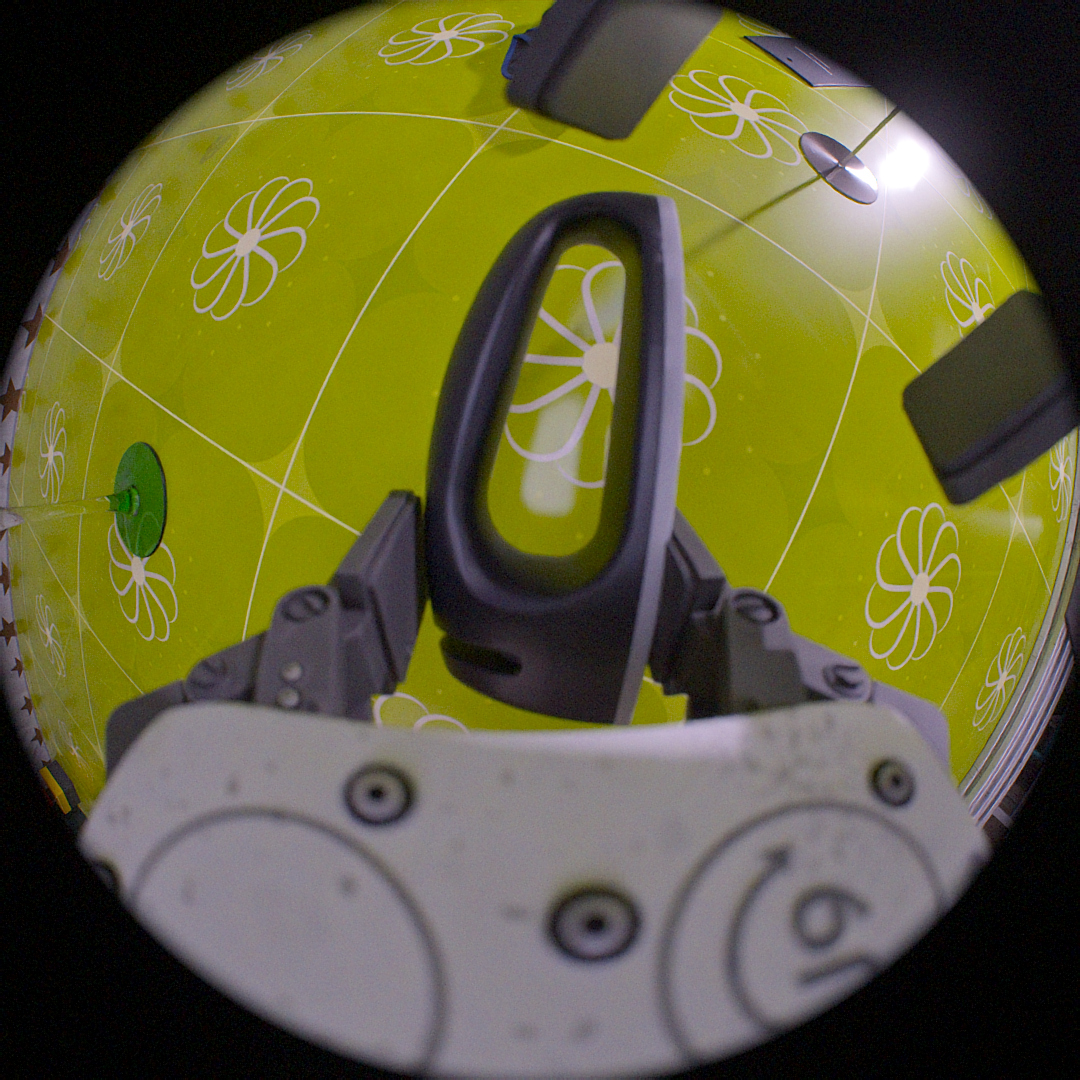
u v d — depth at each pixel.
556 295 0.152
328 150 0.140
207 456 0.166
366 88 0.131
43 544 0.185
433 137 0.140
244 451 0.165
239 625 0.178
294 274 0.153
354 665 0.065
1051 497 0.145
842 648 0.168
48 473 0.174
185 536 0.173
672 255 0.073
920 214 0.126
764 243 0.143
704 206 0.142
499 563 0.094
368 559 0.069
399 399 0.160
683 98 0.129
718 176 0.138
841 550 0.162
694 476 0.161
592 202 0.076
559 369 0.157
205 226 0.147
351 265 0.152
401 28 0.117
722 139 0.133
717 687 0.066
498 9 0.113
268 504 0.168
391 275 0.153
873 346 0.147
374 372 0.159
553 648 0.088
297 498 0.168
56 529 0.181
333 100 0.132
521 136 0.139
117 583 0.181
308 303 0.155
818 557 0.163
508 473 0.163
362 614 0.068
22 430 0.171
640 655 0.086
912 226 0.129
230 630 0.179
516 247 0.080
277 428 0.164
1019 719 0.149
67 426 0.168
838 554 0.162
